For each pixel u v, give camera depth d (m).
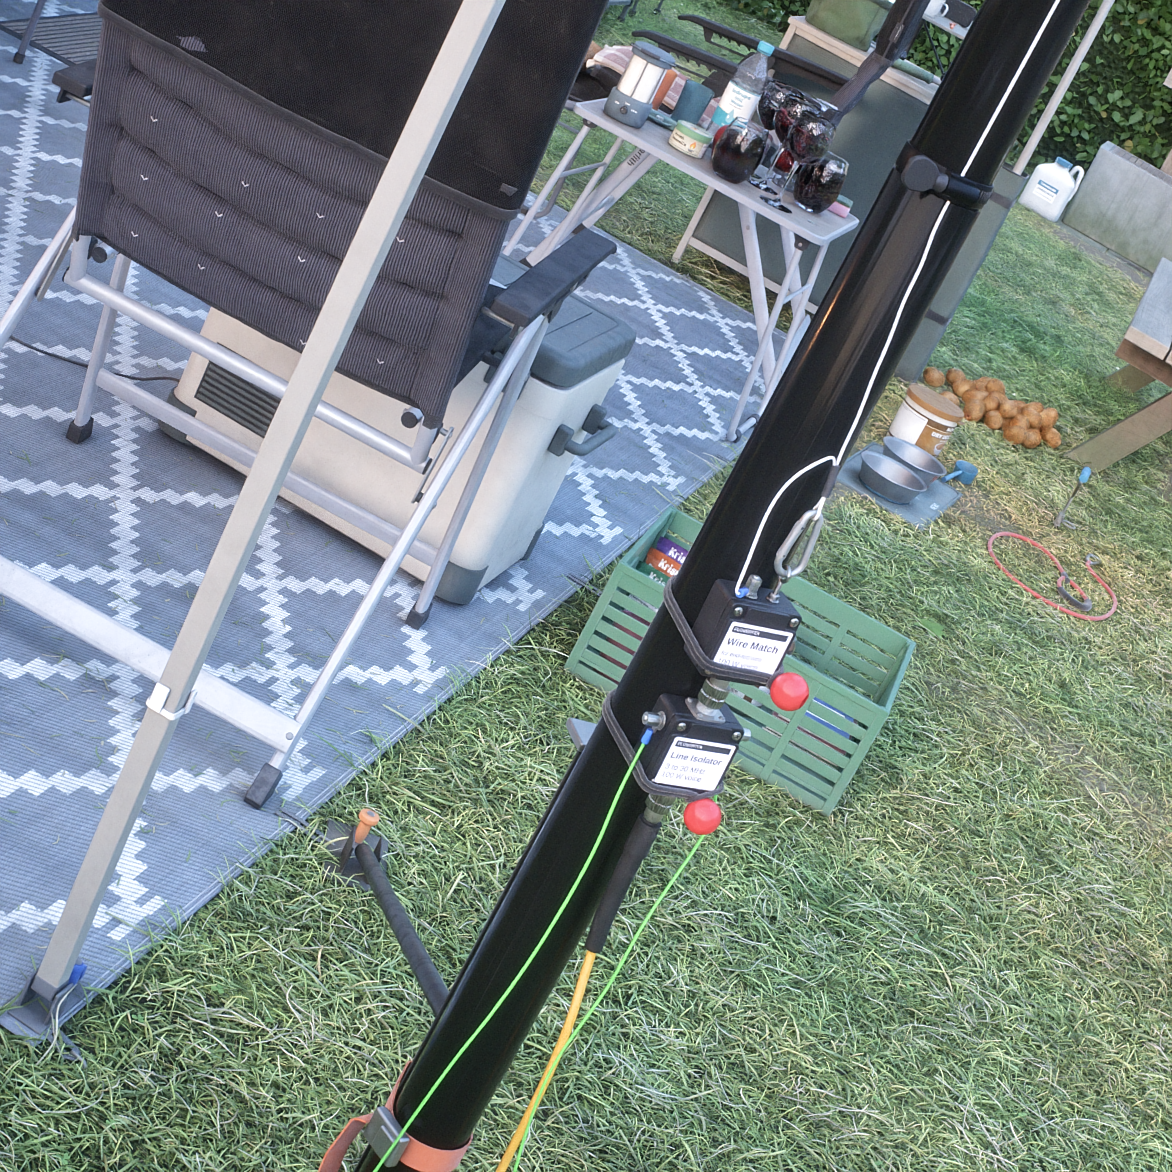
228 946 2.395
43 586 2.691
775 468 1.504
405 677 3.133
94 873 2.062
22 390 3.376
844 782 3.337
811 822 3.326
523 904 1.651
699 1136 2.482
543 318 2.850
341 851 2.661
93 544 3.052
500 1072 1.714
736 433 4.775
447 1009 1.712
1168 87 10.375
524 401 3.276
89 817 2.475
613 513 4.071
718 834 3.158
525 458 3.317
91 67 2.642
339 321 1.849
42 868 2.348
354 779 2.821
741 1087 2.610
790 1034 2.767
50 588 2.691
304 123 2.437
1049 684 4.347
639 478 4.301
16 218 4.016
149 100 2.530
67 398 3.425
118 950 2.274
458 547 3.371
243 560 1.941
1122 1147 2.882
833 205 4.811
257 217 2.583
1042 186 9.760
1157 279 6.685
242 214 2.599
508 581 3.590
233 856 2.546
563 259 2.792
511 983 1.668
